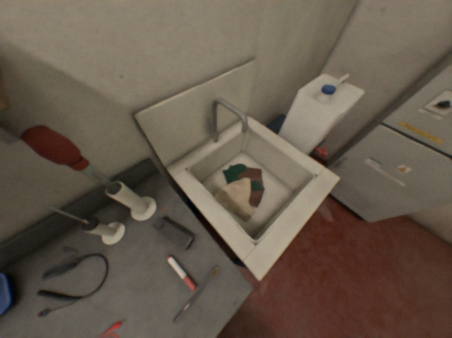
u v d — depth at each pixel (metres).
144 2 0.328
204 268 0.505
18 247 0.472
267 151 0.866
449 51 0.842
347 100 0.734
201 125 0.691
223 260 0.518
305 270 1.230
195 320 0.438
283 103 1.246
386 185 1.076
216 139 0.779
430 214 1.339
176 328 0.429
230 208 0.840
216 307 0.454
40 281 0.478
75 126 0.389
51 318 0.434
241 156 1.045
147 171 0.643
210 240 0.551
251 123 0.885
